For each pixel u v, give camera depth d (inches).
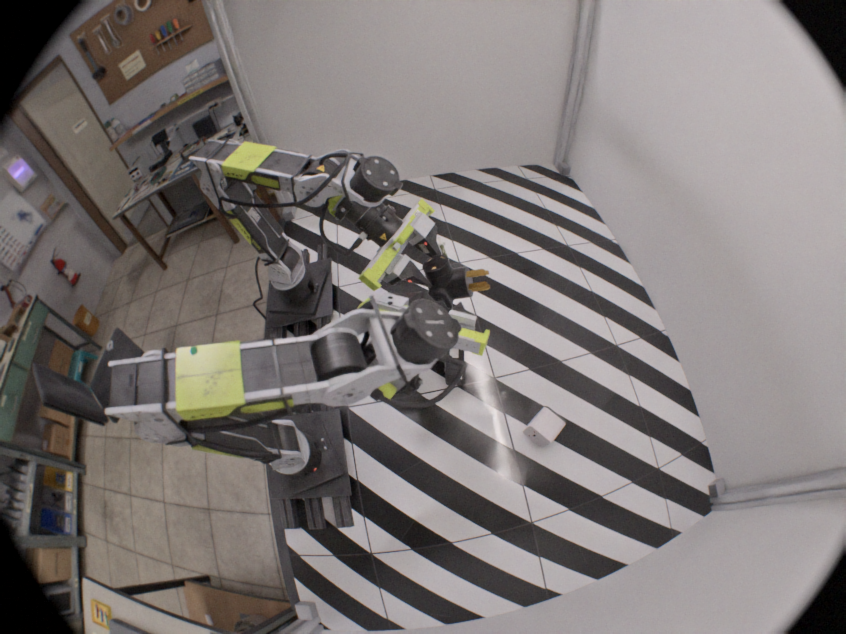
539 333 30.03
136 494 46.14
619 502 21.50
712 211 18.82
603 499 21.89
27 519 21.70
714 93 13.10
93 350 67.68
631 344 28.70
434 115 34.51
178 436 11.05
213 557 41.47
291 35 21.33
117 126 47.18
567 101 33.39
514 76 30.55
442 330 13.14
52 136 39.16
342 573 20.17
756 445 15.47
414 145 37.96
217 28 16.51
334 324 12.92
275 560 42.80
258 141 30.40
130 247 91.86
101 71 31.76
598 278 32.78
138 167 58.53
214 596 31.13
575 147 38.03
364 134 35.05
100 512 41.27
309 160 17.78
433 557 20.88
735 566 8.47
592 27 22.47
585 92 30.51
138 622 13.37
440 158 40.47
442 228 37.31
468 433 25.95
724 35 9.02
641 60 18.96
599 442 24.45
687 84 15.35
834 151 5.73
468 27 24.40
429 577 19.97
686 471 21.59
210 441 12.47
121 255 90.52
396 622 17.75
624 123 26.35
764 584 5.50
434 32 24.66
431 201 39.85
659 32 14.63
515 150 40.85
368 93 30.26
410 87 30.59
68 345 59.27
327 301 31.47
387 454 25.42
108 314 74.85
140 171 59.86
